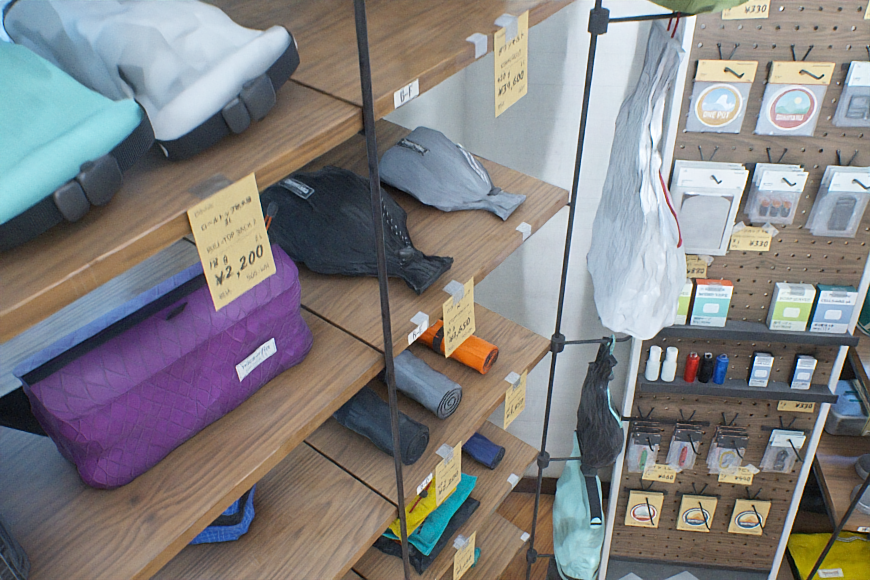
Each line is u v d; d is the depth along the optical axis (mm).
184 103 507
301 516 927
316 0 743
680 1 714
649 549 1582
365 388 1007
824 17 1061
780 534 1526
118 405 596
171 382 630
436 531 1170
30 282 431
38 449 677
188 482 648
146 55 520
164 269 862
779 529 1520
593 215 1510
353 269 833
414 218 928
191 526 618
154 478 652
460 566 1220
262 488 958
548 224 1535
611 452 1210
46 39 547
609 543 1579
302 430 692
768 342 1317
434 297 819
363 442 1009
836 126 1130
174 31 531
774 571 1570
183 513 626
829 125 1131
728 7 716
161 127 500
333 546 897
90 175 436
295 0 744
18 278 433
